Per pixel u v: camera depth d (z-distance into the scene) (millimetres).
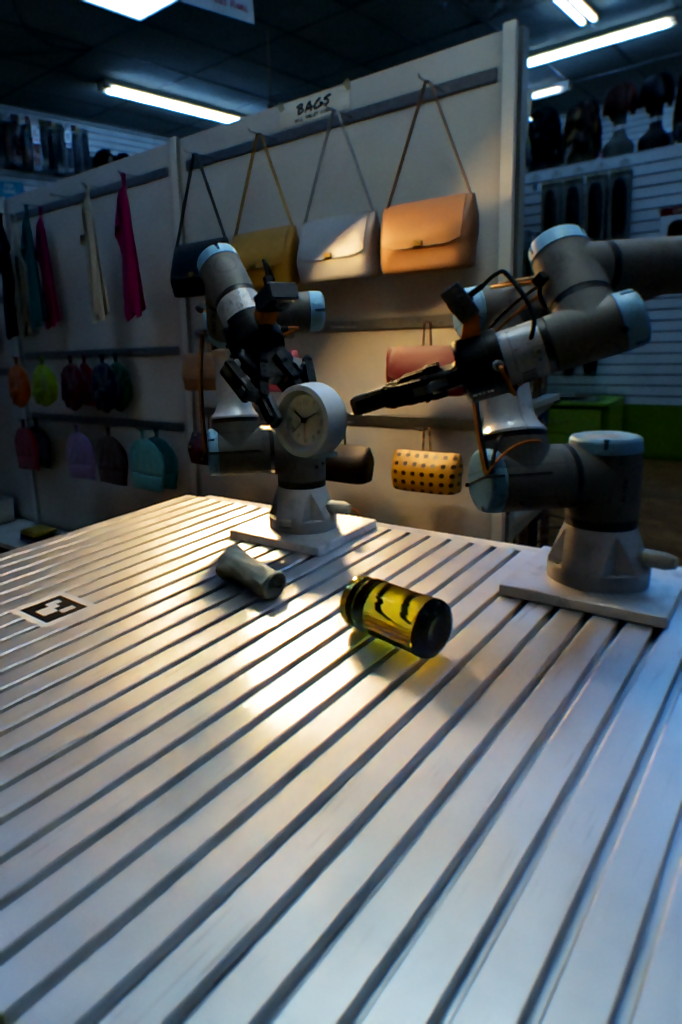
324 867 516
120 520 1481
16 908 481
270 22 5639
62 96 7073
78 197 2958
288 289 862
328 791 589
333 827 541
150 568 1175
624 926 434
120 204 2601
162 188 2611
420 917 462
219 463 1242
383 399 792
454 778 592
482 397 752
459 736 647
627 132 8404
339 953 430
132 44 5885
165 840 539
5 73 6327
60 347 3268
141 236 2740
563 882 472
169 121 8186
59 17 5251
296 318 1034
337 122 2051
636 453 879
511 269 1786
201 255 990
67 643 910
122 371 2870
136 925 461
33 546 1335
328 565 1127
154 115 7906
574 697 717
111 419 3089
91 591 1084
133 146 8460
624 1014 390
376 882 496
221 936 449
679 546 3133
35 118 7242
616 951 417
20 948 458
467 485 968
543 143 5036
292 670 794
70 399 3018
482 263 1842
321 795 581
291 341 2330
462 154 1823
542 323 717
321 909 465
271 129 2224
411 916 454
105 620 968
